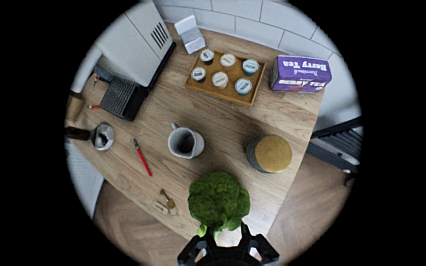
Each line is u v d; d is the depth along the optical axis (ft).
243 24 1.197
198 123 1.272
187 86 1.303
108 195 4.485
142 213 4.188
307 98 1.159
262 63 1.226
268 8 0.922
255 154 0.800
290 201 3.619
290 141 1.123
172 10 1.361
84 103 1.568
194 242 0.603
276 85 1.112
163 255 3.846
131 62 1.017
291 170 1.082
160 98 1.380
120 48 0.872
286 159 0.769
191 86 1.283
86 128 1.487
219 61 1.330
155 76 1.354
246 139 1.181
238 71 1.280
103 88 1.545
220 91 1.272
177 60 1.432
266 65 1.270
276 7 0.877
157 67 1.327
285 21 0.961
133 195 1.248
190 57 1.413
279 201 1.055
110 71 1.219
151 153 1.292
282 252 3.372
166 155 1.265
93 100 1.542
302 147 1.099
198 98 1.315
